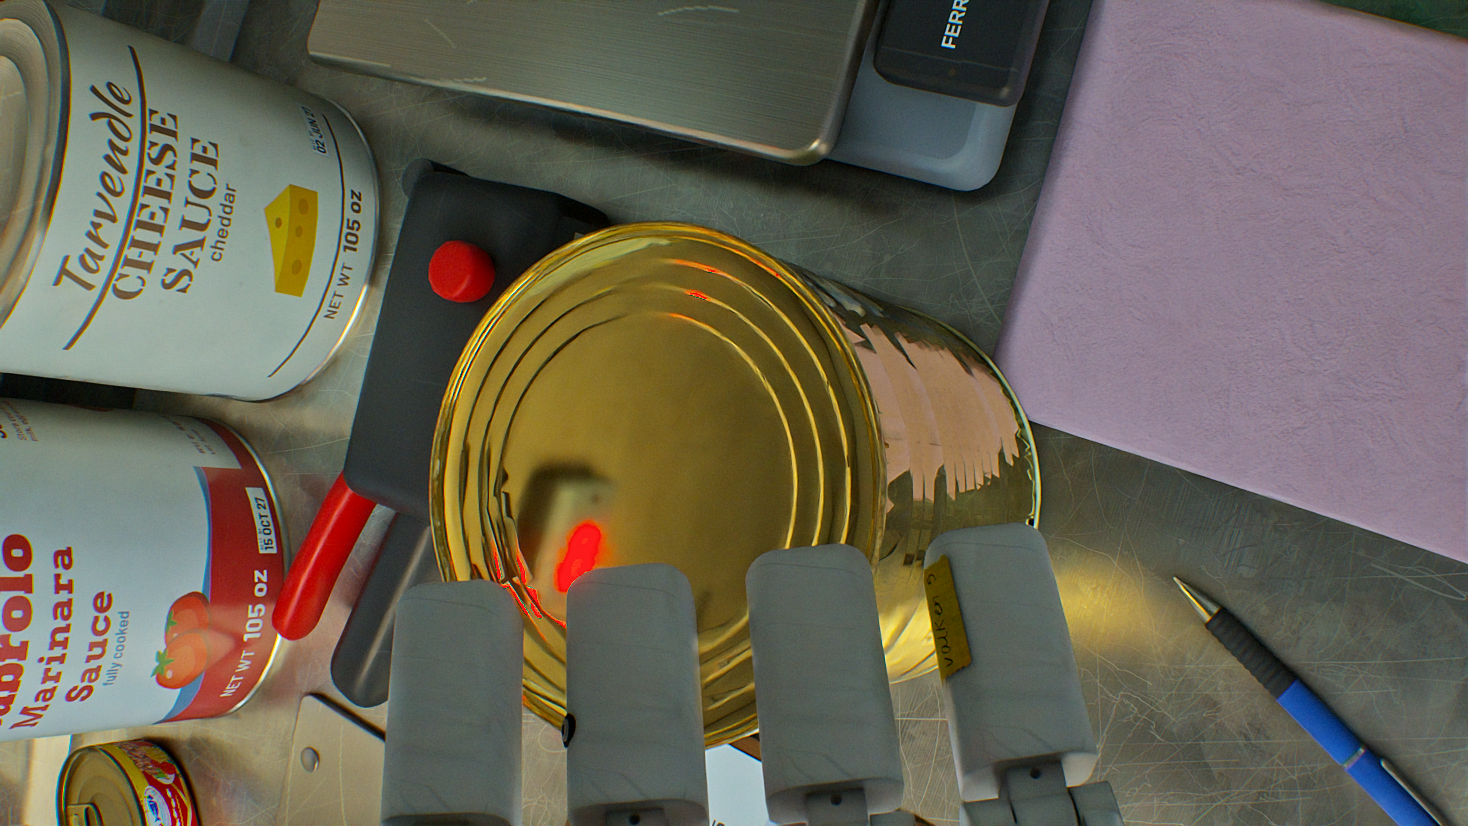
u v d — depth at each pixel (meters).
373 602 0.473
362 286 0.539
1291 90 0.370
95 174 0.402
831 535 0.281
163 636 0.487
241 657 0.534
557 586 0.316
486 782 0.119
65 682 0.447
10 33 0.421
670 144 0.477
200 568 0.504
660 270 0.308
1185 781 0.371
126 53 0.427
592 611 0.130
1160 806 0.374
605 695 0.124
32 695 0.435
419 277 0.465
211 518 0.517
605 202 0.489
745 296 0.296
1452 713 0.334
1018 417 0.399
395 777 0.119
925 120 0.388
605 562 0.310
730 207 0.463
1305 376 0.363
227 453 0.551
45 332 0.418
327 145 0.521
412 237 0.468
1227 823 0.363
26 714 0.440
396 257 0.472
